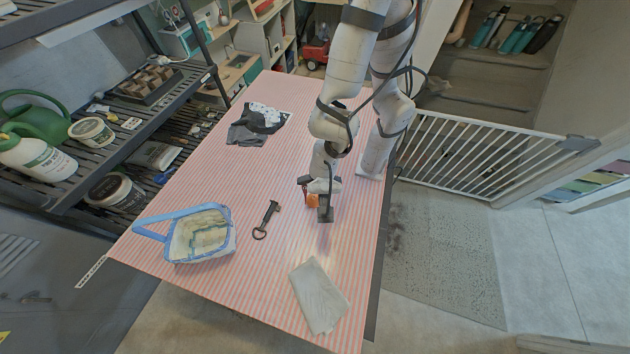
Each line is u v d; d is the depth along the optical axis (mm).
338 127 379
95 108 1031
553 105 1328
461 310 1236
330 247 657
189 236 646
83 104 1055
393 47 375
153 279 1249
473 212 1596
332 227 694
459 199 1661
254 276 611
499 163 1636
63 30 744
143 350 1145
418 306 1253
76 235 816
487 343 1152
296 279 591
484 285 1311
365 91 1134
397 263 1389
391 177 812
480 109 1584
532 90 1508
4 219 629
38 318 769
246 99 1100
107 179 1019
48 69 913
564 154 1118
